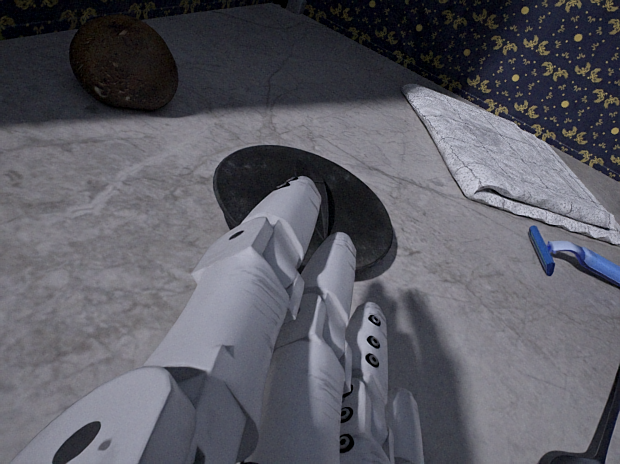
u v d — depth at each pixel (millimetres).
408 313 214
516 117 543
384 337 110
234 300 53
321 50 486
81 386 134
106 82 234
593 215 358
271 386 66
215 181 208
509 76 523
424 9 522
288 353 72
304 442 54
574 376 224
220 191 204
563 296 280
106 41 231
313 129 328
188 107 285
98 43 229
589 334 258
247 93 333
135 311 160
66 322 147
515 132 467
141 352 149
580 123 519
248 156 234
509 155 401
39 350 137
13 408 122
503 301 251
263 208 83
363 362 94
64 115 231
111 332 150
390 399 109
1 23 258
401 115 422
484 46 518
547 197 342
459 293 241
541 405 199
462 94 554
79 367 138
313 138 317
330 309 88
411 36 543
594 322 270
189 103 289
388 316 207
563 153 537
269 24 489
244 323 51
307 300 85
